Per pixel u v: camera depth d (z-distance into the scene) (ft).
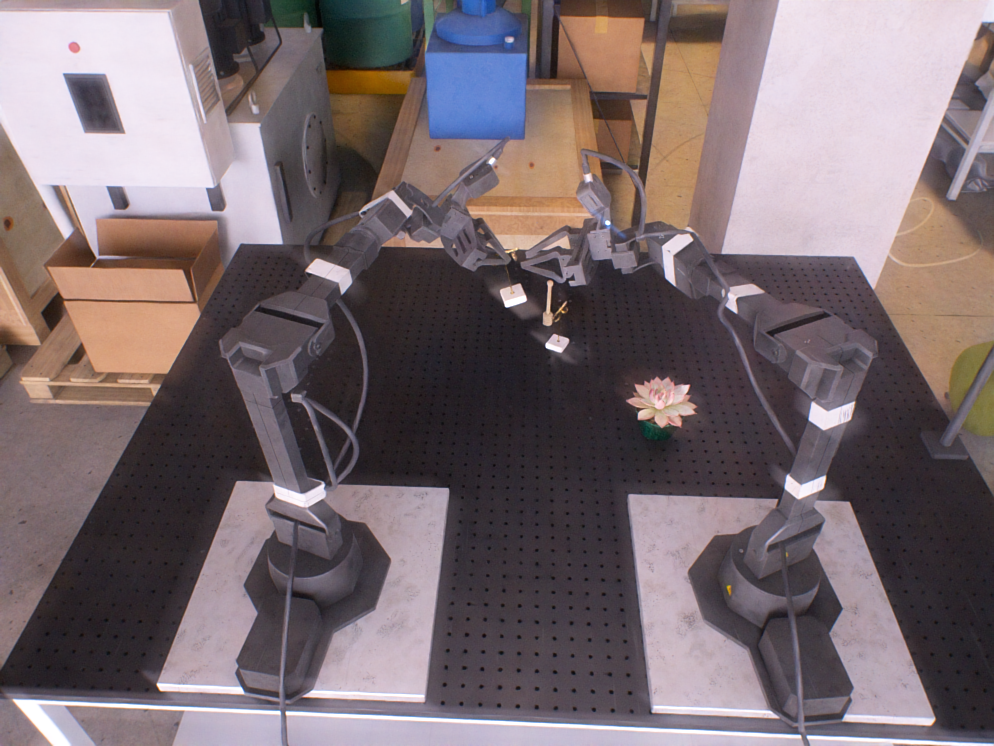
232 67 8.615
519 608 3.708
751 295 3.168
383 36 15.570
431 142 8.823
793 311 3.019
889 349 5.203
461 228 3.714
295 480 3.208
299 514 3.365
